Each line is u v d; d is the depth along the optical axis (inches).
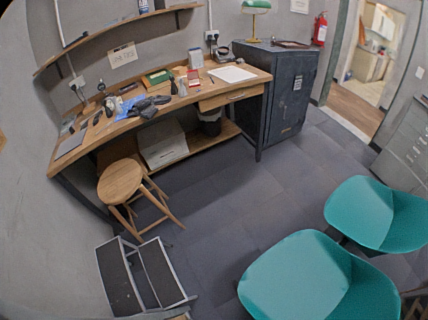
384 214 33.64
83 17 18.03
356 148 72.90
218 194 58.20
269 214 53.51
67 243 20.45
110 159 44.66
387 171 54.34
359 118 90.45
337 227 31.92
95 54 28.26
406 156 44.62
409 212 26.90
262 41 48.74
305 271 28.01
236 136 76.67
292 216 52.85
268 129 59.98
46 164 21.47
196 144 61.82
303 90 55.15
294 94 54.12
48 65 16.71
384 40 131.69
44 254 12.58
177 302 29.60
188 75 35.59
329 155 69.62
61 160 22.32
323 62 74.44
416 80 37.68
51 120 25.72
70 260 18.82
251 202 56.28
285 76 46.16
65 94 28.66
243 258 44.92
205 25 41.04
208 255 45.33
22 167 12.98
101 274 24.05
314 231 31.48
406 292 26.16
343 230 31.82
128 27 29.04
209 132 61.88
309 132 79.09
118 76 37.39
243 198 57.24
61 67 22.90
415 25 39.96
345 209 35.74
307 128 81.05
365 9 83.09
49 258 13.37
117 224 45.05
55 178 22.91
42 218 15.75
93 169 47.70
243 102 62.72
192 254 45.31
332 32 59.20
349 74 137.15
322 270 27.55
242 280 26.51
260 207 55.11
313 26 59.34
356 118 90.10
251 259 44.71
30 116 16.23
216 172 64.08
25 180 13.37
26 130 14.88
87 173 42.09
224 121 70.43
